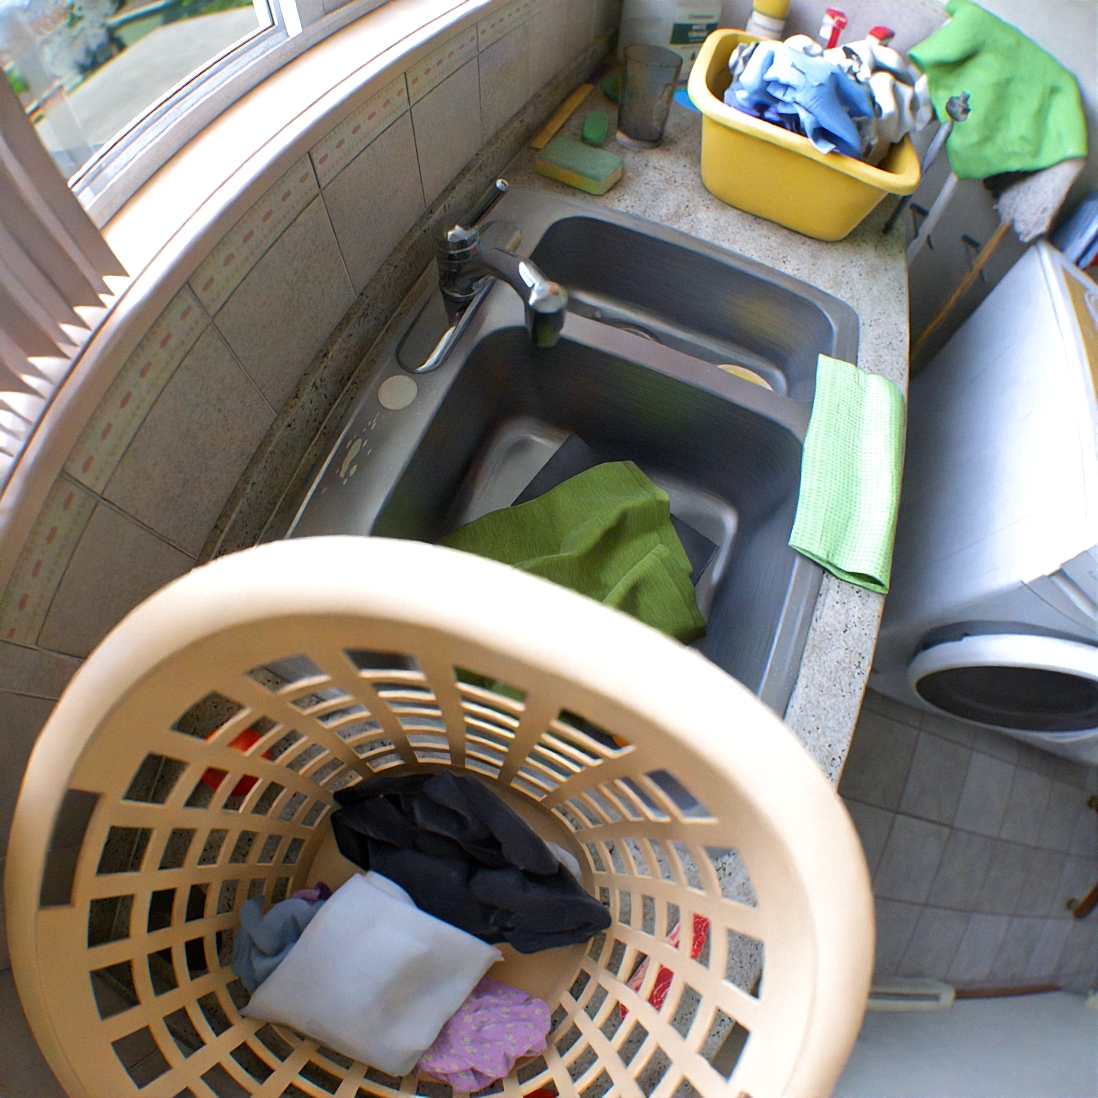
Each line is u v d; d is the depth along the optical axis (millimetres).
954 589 834
